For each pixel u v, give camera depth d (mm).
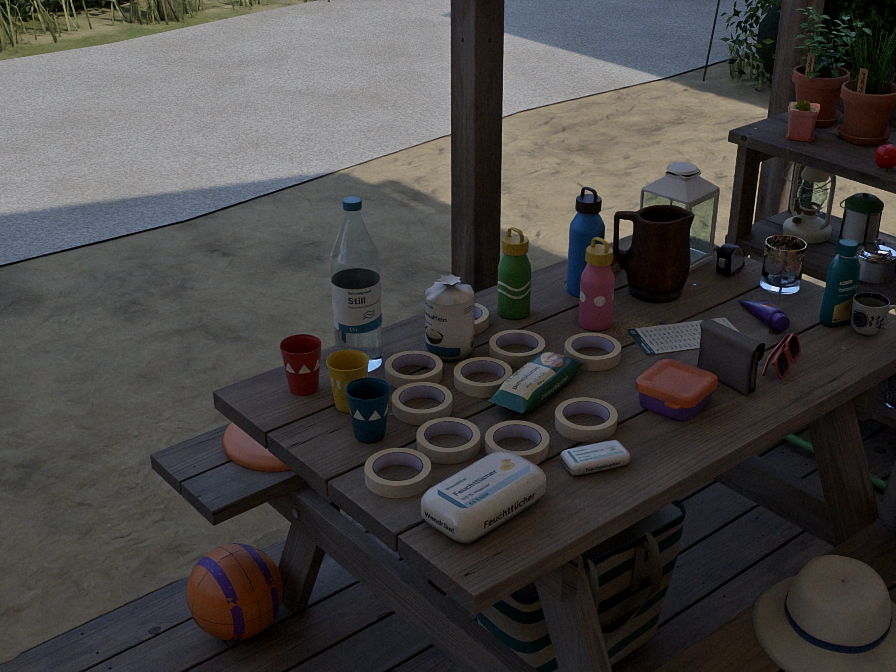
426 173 5238
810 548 2914
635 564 2402
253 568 2557
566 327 2334
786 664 1926
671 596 2759
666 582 2528
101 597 2769
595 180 5157
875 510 2281
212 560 2565
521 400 2021
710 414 2048
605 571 2348
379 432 1965
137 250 4522
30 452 3305
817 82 3191
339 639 2638
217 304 4107
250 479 2402
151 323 3986
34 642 2634
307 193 5029
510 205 4908
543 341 2233
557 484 1868
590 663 1852
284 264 4398
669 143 5582
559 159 5394
